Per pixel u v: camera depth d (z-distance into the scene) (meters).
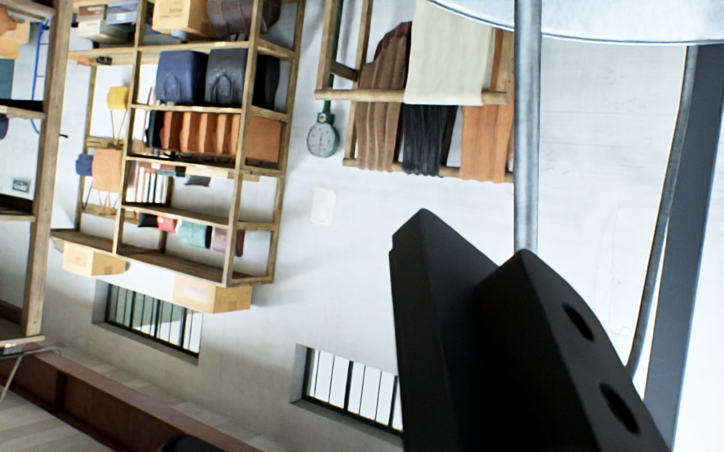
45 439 3.504
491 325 0.062
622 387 0.059
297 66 3.859
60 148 5.425
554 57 2.945
